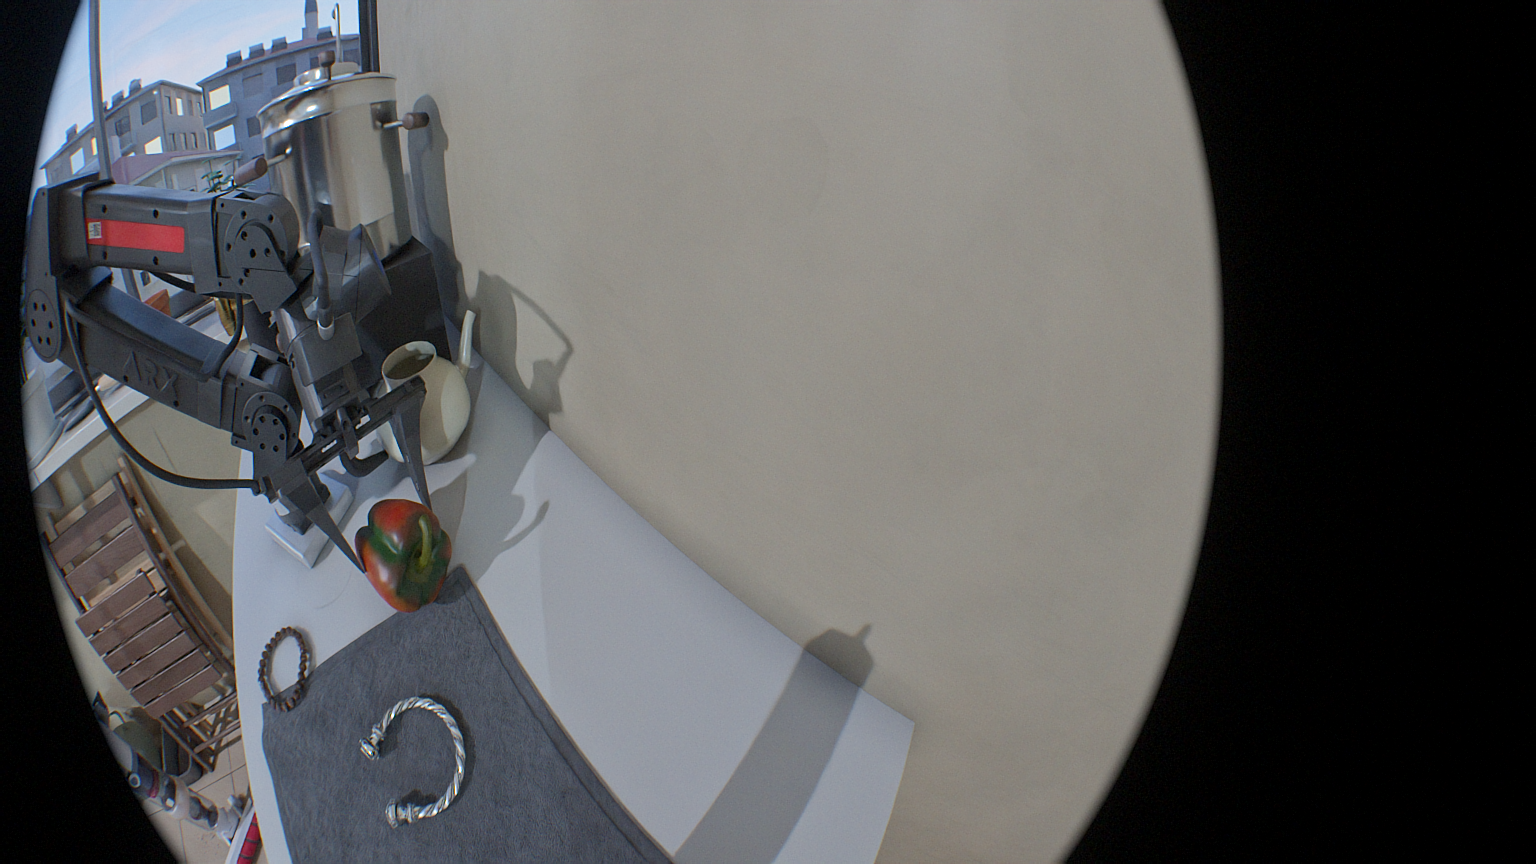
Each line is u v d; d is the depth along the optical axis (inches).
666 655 9.31
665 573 11.48
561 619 10.15
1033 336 3.36
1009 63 2.63
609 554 12.06
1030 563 3.62
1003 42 2.59
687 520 11.34
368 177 14.30
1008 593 4.02
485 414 17.52
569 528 12.84
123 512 9.42
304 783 4.36
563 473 14.89
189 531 17.25
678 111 7.37
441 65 15.33
